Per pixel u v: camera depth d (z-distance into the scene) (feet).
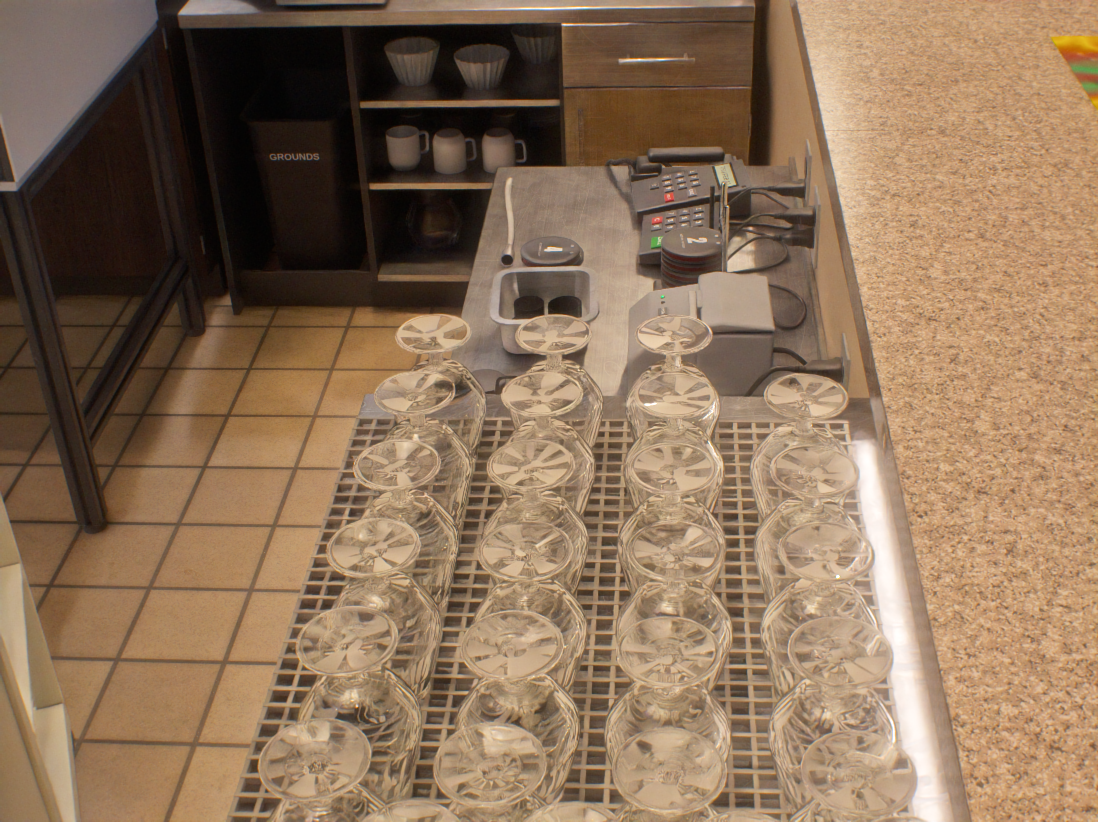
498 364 7.178
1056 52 7.069
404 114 12.070
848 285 5.480
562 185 8.873
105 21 9.774
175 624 9.128
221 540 9.819
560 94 11.083
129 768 8.134
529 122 12.167
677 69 10.832
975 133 6.293
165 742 8.290
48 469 10.589
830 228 7.020
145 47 10.737
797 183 8.155
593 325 7.458
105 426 9.963
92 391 10.059
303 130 11.702
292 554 9.666
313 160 11.853
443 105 11.263
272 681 4.170
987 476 4.242
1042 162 6.023
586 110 11.062
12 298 12.786
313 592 4.546
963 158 6.083
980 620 3.733
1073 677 3.550
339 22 10.821
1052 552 3.946
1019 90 6.682
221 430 10.927
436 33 12.540
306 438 10.796
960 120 6.417
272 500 10.173
